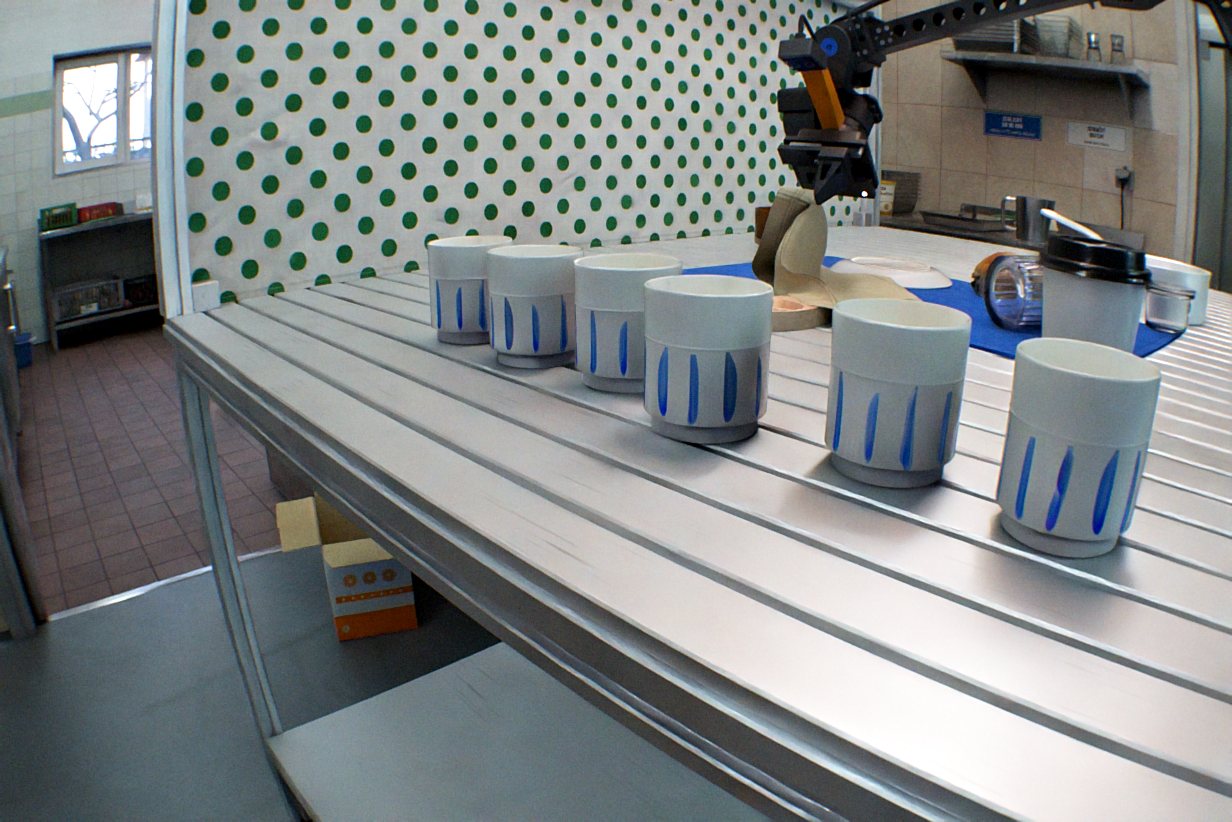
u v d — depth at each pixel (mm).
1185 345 804
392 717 1188
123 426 3159
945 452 418
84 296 4915
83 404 3466
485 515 393
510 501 409
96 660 1553
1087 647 274
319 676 1625
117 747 1287
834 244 1541
